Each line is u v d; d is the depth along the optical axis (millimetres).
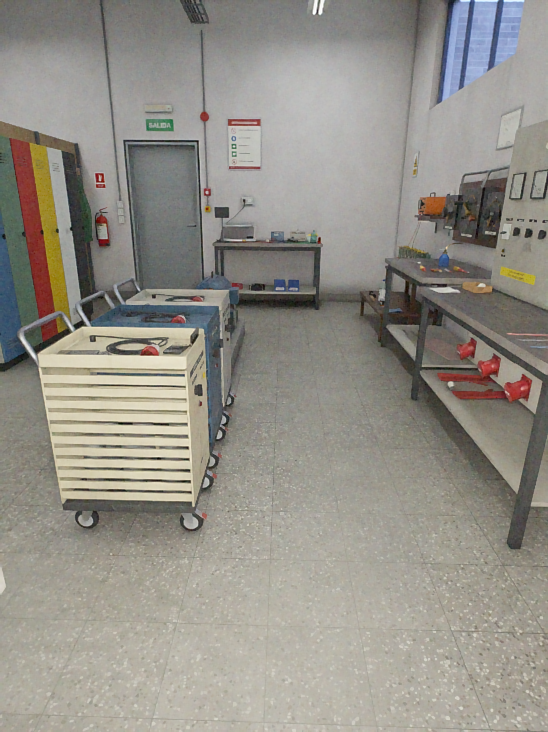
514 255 2716
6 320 3709
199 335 1904
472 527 1980
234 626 1503
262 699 1282
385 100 5792
